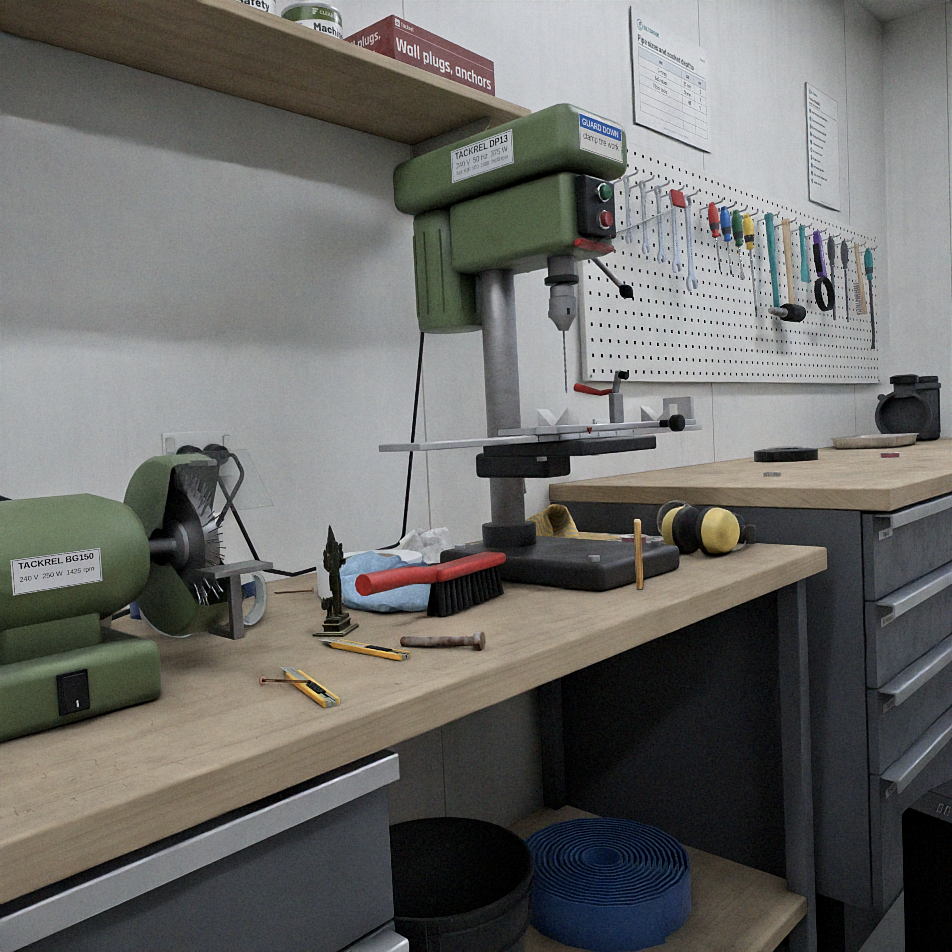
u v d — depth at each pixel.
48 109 1.178
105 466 1.234
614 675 1.885
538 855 1.545
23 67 1.154
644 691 1.833
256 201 1.418
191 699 0.795
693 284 2.348
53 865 0.547
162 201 1.298
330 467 1.527
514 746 1.894
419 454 1.686
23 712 0.706
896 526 1.485
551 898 1.411
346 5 1.556
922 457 2.273
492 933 1.078
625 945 1.373
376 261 1.607
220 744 0.673
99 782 0.610
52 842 0.546
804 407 3.064
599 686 1.915
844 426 3.348
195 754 0.655
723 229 2.480
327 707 0.751
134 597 0.816
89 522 0.771
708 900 1.506
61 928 0.550
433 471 1.714
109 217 1.239
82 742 0.694
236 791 0.643
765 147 2.835
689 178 2.419
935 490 1.656
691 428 1.544
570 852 1.562
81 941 0.589
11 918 0.529
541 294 1.968
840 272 3.257
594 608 1.094
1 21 1.102
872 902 1.537
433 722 0.793
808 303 3.033
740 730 1.684
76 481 1.204
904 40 3.619
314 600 1.240
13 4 1.061
